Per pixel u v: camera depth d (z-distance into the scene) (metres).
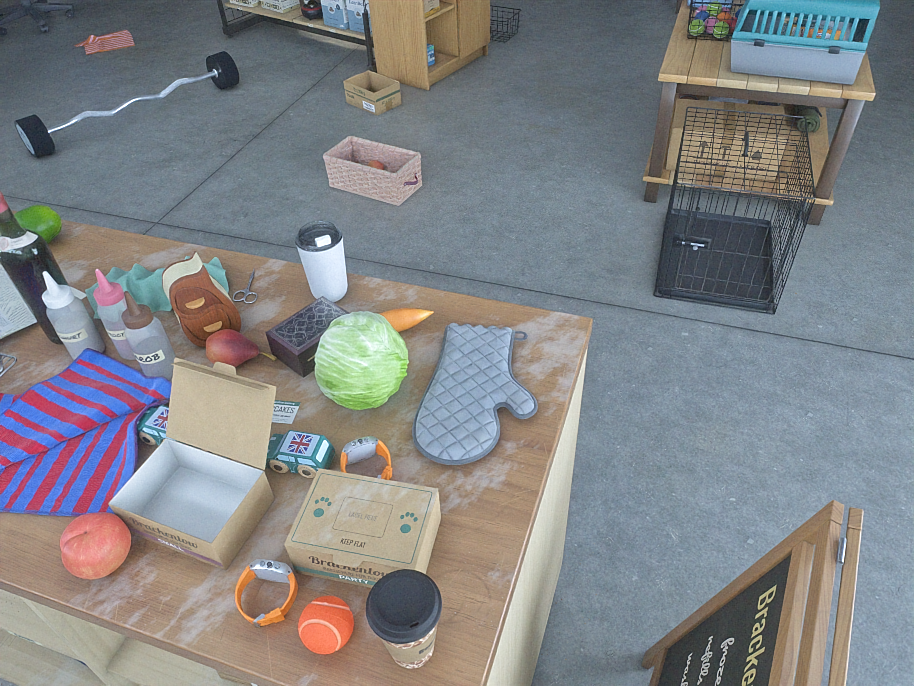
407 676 0.818
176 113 4.073
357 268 2.899
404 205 3.240
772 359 2.416
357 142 3.407
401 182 3.197
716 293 2.593
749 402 2.278
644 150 3.525
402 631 0.739
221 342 1.163
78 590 0.915
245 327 1.286
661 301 2.666
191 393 0.987
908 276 2.714
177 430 1.003
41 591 0.917
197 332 1.225
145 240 1.510
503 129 3.756
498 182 3.356
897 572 1.831
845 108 2.655
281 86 4.295
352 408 1.082
